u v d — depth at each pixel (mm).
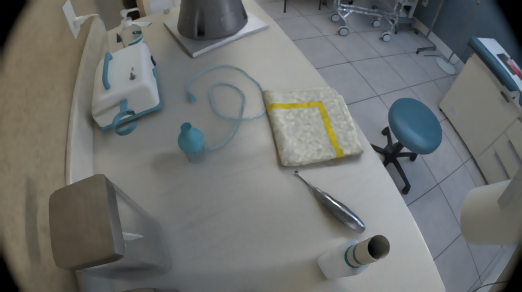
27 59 277
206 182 491
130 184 481
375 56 2155
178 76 641
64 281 251
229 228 446
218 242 432
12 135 227
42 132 323
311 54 2096
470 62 1339
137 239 424
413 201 1424
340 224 453
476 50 1206
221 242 432
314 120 554
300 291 389
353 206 472
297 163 509
